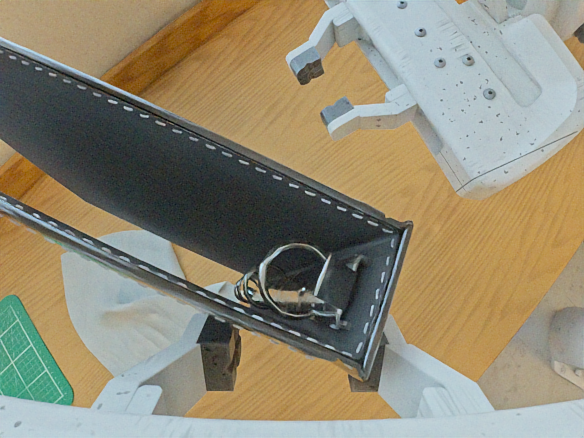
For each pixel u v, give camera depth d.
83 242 0.061
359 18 0.165
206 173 0.095
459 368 0.428
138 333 0.446
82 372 0.440
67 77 0.070
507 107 0.138
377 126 0.174
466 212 0.479
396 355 0.079
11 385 0.434
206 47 0.563
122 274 0.063
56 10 0.362
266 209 0.105
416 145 0.506
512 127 0.137
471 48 0.145
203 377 0.085
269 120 0.524
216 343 0.083
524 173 0.133
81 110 0.087
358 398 0.424
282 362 0.438
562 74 0.127
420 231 0.475
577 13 0.135
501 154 0.136
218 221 0.152
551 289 0.635
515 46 0.139
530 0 0.149
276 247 0.106
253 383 0.433
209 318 0.094
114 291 0.460
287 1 0.583
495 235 0.469
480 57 0.144
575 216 0.472
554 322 0.612
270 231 0.130
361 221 0.082
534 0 0.146
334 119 0.168
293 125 0.520
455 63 0.146
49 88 0.080
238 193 0.101
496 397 0.590
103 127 0.093
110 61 0.484
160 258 0.465
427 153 0.503
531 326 0.619
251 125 0.523
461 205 0.482
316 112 0.525
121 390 0.064
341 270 0.086
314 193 0.078
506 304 0.445
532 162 0.131
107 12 0.418
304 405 0.424
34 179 0.501
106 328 0.452
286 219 0.106
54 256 0.482
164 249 0.465
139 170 0.123
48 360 0.442
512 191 0.484
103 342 0.449
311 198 0.081
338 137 0.180
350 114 0.166
